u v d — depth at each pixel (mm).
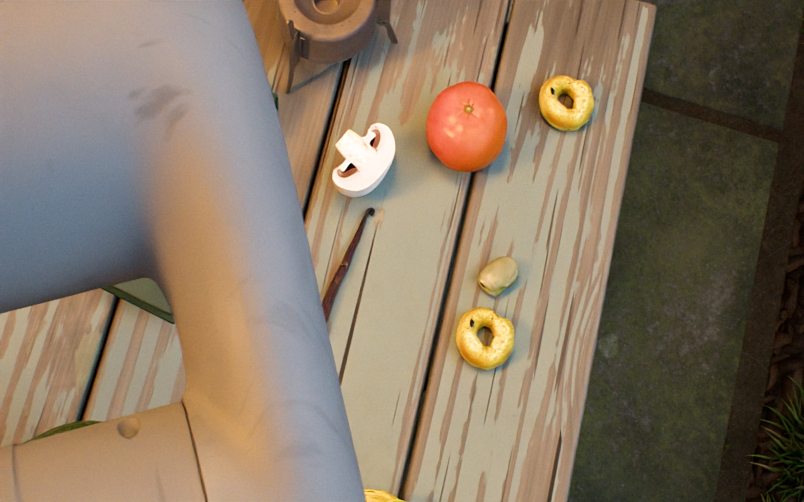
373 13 1121
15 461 403
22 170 398
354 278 1096
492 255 1107
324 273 1097
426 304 1091
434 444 1055
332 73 1155
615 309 1877
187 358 423
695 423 1829
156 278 429
